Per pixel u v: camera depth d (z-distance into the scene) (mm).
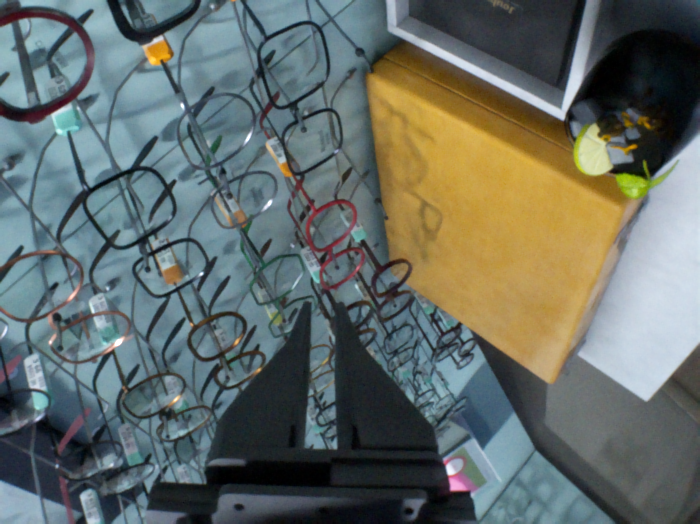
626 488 2079
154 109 518
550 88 603
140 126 517
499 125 629
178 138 364
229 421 175
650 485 2090
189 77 528
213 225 659
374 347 1249
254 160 644
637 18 494
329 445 1018
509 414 1936
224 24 526
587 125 458
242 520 154
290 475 165
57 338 355
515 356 926
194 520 154
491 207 703
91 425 683
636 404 2187
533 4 534
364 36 680
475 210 731
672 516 2058
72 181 494
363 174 837
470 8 591
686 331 715
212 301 688
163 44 375
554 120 621
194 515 153
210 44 526
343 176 771
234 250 711
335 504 151
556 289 720
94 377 603
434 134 686
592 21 493
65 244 522
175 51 503
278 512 152
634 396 2196
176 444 792
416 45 712
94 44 445
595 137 463
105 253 534
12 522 774
